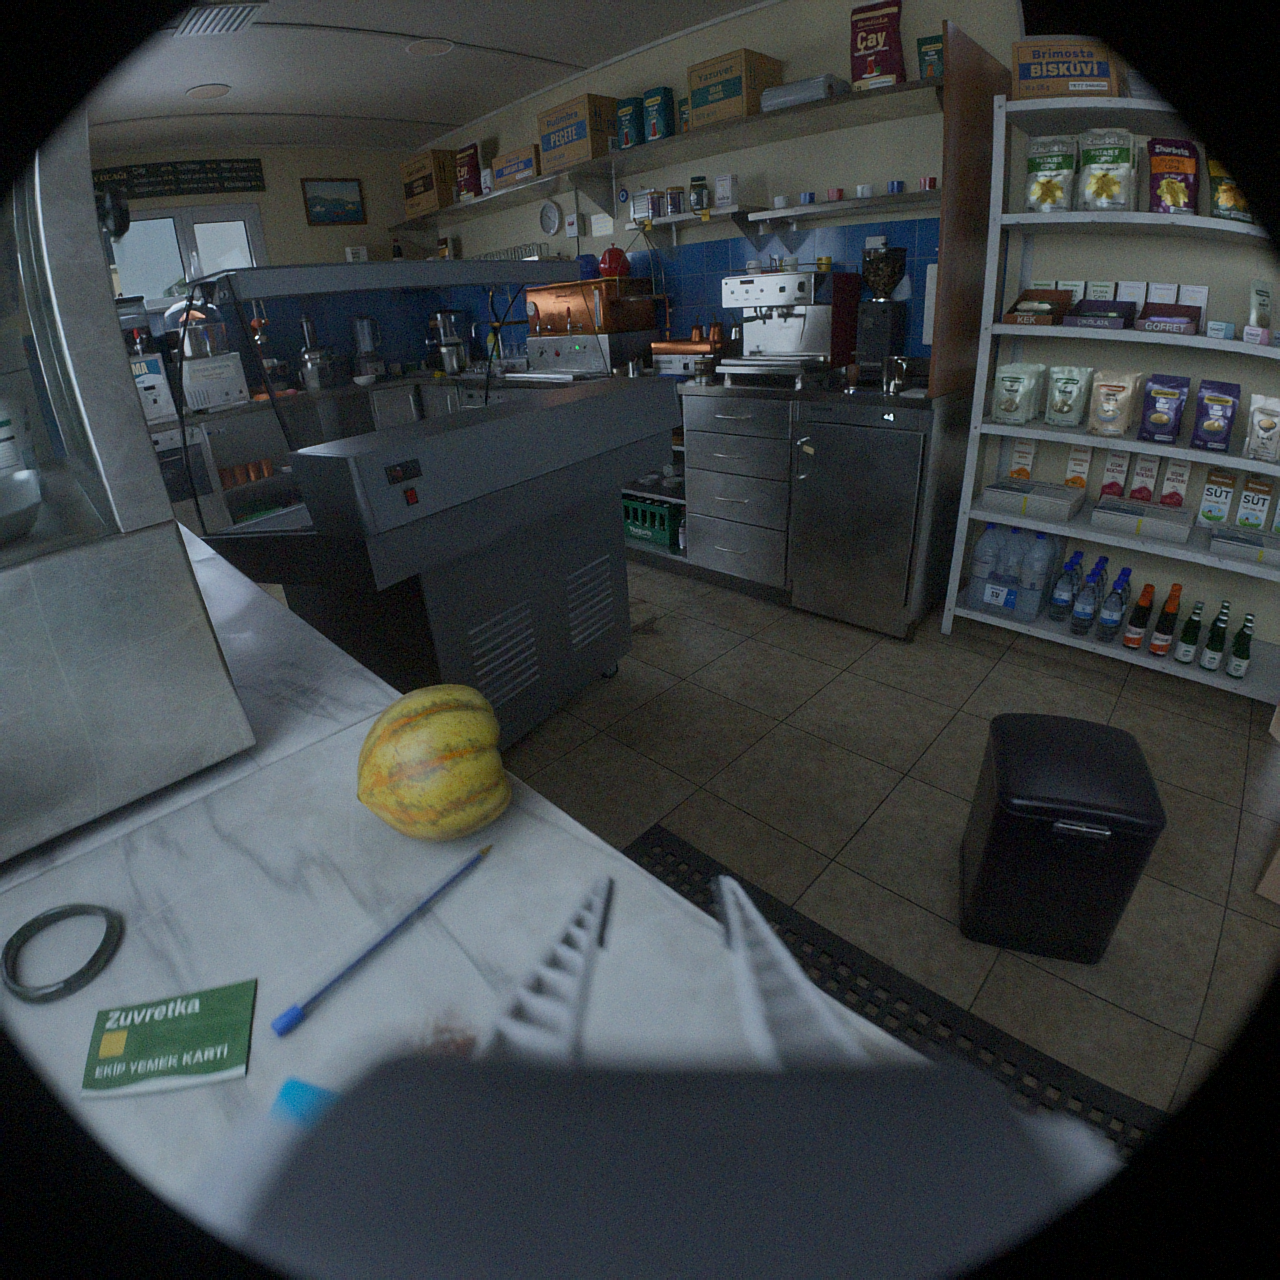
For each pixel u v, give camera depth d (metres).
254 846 0.389
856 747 1.867
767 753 1.872
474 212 3.878
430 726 0.347
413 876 0.363
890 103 2.027
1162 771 1.637
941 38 1.856
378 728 0.362
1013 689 2.065
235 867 0.373
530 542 1.717
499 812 0.377
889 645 2.388
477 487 1.360
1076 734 1.212
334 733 0.501
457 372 4.264
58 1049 0.255
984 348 1.984
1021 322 1.909
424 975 0.304
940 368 1.952
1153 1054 0.971
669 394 1.939
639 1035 0.271
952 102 1.612
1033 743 1.205
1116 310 1.883
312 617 1.817
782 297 2.390
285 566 1.428
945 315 1.886
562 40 2.678
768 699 2.123
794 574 2.577
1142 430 1.776
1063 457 2.278
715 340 2.976
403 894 0.351
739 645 2.467
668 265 3.211
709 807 1.689
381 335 4.512
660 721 2.052
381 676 1.718
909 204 2.180
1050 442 2.293
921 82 1.838
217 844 0.391
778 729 1.972
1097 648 2.049
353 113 3.338
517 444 1.446
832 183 2.501
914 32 2.047
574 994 0.116
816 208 2.364
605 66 3.001
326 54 2.478
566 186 3.327
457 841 0.386
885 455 2.140
